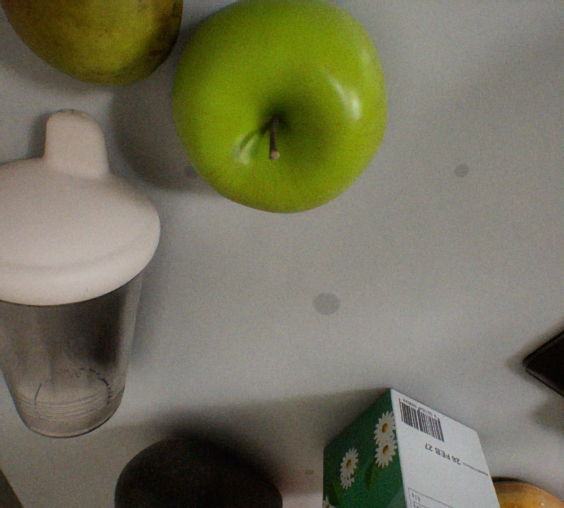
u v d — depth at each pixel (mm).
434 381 271
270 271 239
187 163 212
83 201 173
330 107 133
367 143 143
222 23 133
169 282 248
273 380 281
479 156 200
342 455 283
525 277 229
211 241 232
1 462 349
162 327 265
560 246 219
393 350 261
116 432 319
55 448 334
